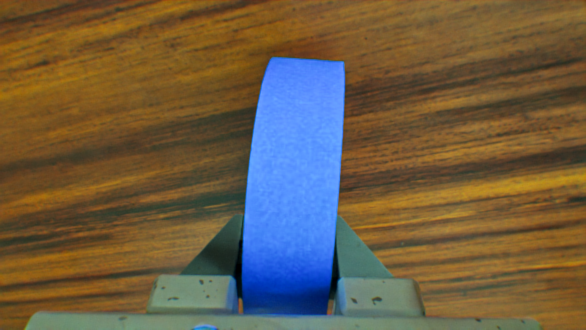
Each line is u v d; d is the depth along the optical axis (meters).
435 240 0.230
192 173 0.223
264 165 0.117
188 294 0.114
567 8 0.170
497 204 0.216
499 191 0.212
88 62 0.198
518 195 0.212
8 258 0.264
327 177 0.116
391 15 0.177
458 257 0.234
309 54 0.188
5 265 0.267
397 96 0.193
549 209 0.215
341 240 0.136
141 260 0.255
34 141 0.222
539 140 0.198
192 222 0.238
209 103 0.203
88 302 0.277
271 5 0.179
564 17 0.172
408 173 0.212
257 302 0.126
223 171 0.220
